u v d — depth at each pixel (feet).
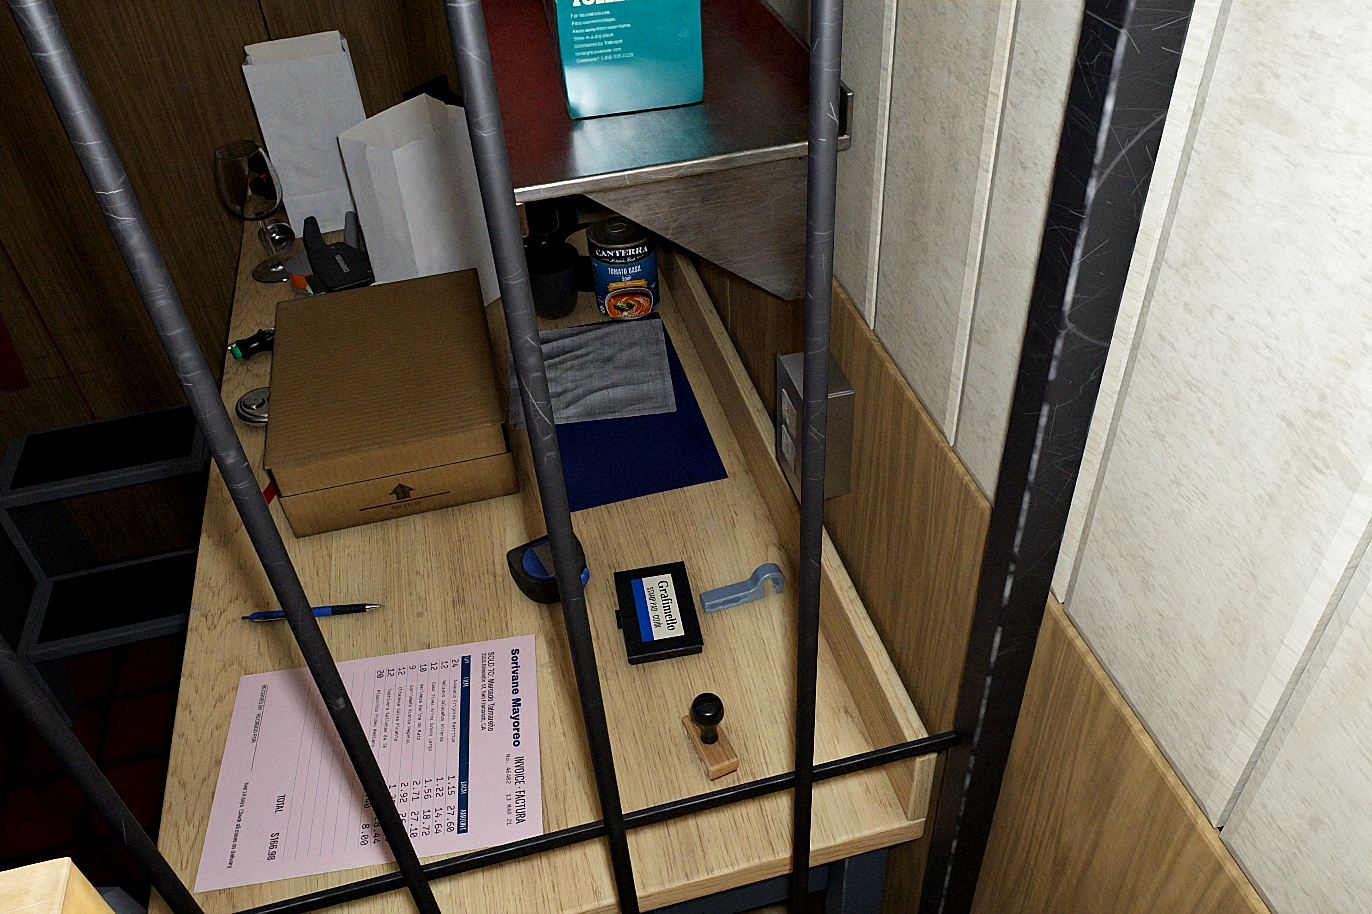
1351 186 1.100
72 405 7.012
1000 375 1.964
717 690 3.205
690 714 3.064
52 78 1.026
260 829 2.930
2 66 5.683
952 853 2.458
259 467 4.106
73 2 5.578
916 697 2.820
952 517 2.328
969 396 2.114
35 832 6.220
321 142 5.209
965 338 2.095
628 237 4.566
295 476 3.622
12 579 7.416
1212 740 1.540
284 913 2.066
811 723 2.033
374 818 2.937
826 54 1.202
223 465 1.349
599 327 4.694
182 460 6.572
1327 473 1.214
